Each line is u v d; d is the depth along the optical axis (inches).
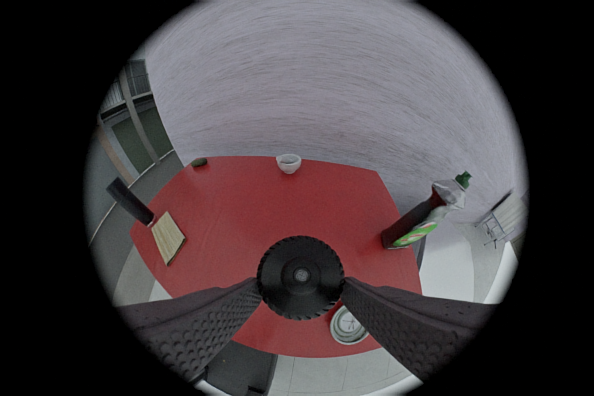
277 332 4.22
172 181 14.99
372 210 13.33
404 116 13.95
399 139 17.88
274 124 20.31
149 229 6.67
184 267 5.93
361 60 8.78
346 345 3.32
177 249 6.68
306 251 2.84
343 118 17.83
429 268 10.22
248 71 11.46
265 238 10.05
